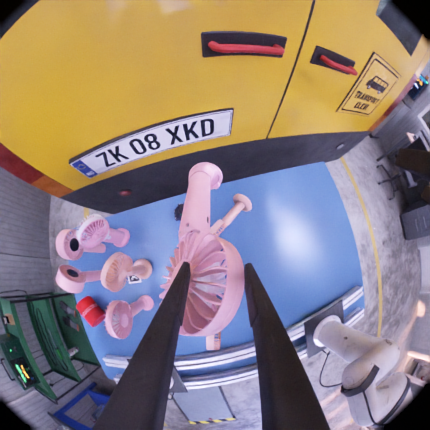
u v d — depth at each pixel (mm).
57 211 1387
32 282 857
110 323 244
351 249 461
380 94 260
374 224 1186
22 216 935
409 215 961
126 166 508
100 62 160
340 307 366
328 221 497
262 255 482
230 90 316
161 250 499
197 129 425
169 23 133
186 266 111
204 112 371
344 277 435
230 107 373
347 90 298
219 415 707
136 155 455
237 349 376
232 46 173
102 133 334
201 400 803
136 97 274
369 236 1158
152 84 255
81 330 912
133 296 459
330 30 114
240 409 729
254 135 517
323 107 393
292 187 538
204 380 333
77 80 170
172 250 498
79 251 378
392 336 675
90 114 263
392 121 997
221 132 462
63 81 153
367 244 1138
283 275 460
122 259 348
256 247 489
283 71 263
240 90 320
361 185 1318
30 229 1028
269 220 510
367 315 911
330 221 497
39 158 292
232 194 539
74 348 804
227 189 545
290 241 488
